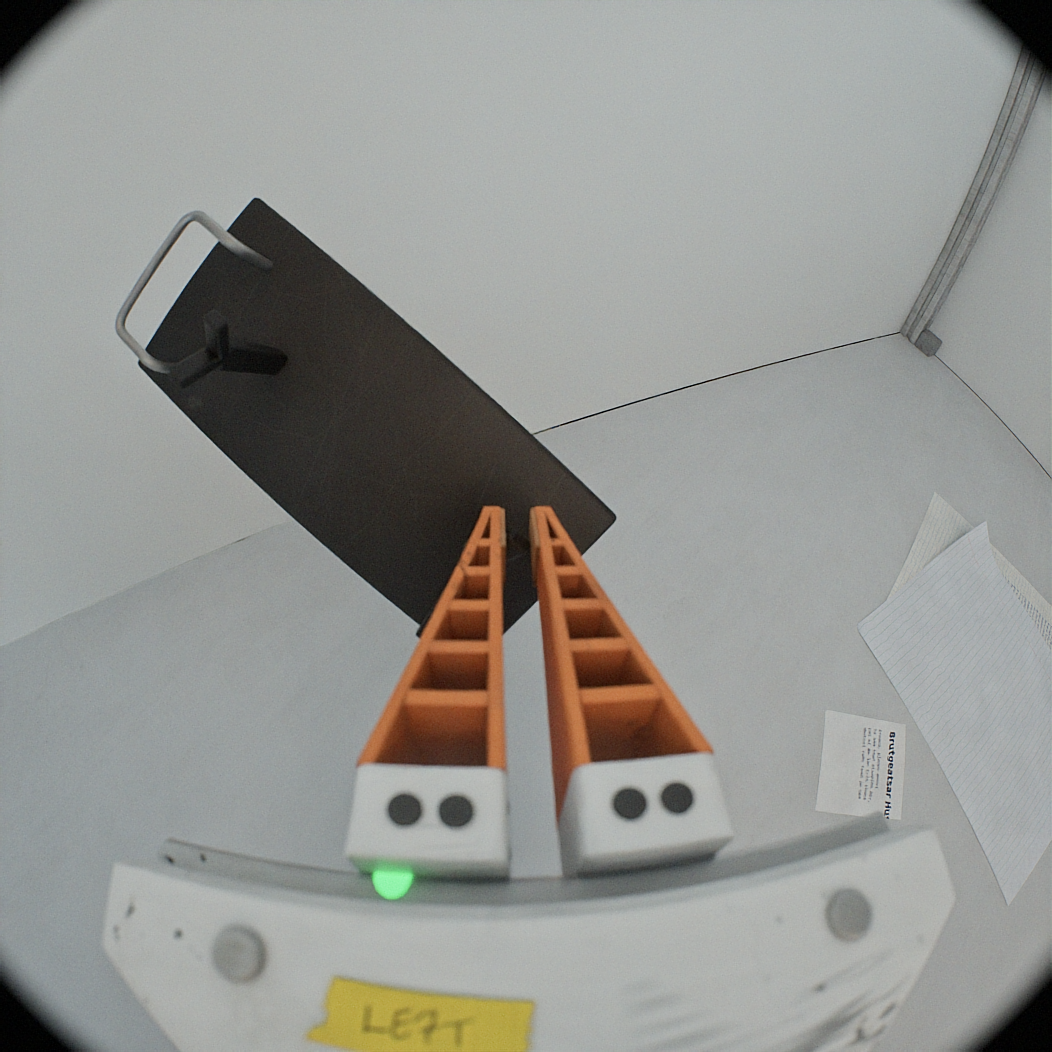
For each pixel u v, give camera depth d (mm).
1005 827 208
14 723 245
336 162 182
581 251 285
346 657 302
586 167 236
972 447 427
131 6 77
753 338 433
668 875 51
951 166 312
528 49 167
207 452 276
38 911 166
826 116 241
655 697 66
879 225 359
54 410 193
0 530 216
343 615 319
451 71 166
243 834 232
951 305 474
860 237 365
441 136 193
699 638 311
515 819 249
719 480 387
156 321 196
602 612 85
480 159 211
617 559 345
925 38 180
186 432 257
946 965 161
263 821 238
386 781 53
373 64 149
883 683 285
